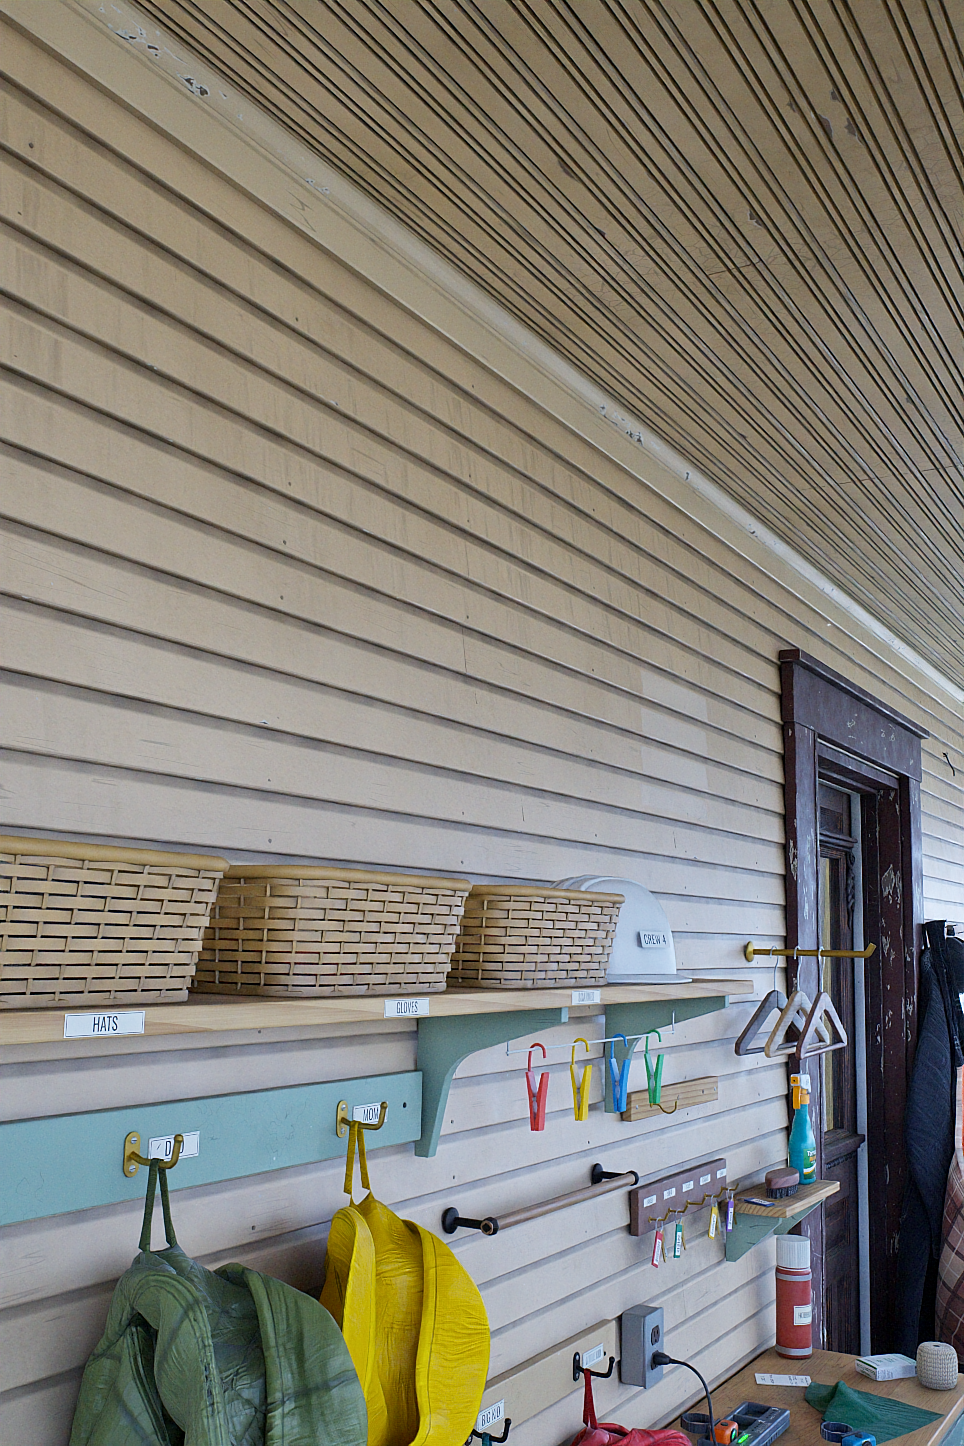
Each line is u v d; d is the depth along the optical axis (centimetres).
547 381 212.9
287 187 157.1
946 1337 356.6
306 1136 146.3
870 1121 386.2
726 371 217.1
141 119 137.9
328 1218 152.0
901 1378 253.6
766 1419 221.7
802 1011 273.3
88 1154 119.6
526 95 146.7
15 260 122.3
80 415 128.5
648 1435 194.3
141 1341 114.1
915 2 129.7
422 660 177.7
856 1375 255.1
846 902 392.8
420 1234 145.5
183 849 136.9
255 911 117.5
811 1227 292.9
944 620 378.6
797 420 237.1
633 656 237.6
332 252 164.6
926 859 428.7
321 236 162.4
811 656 311.6
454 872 181.9
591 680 222.9
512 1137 190.0
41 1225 118.0
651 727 241.8
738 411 234.4
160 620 135.4
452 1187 174.9
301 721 154.1
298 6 133.0
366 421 169.4
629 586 238.7
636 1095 221.1
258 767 147.2
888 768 382.5
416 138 155.7
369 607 168.2
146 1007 96.5
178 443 139.2
